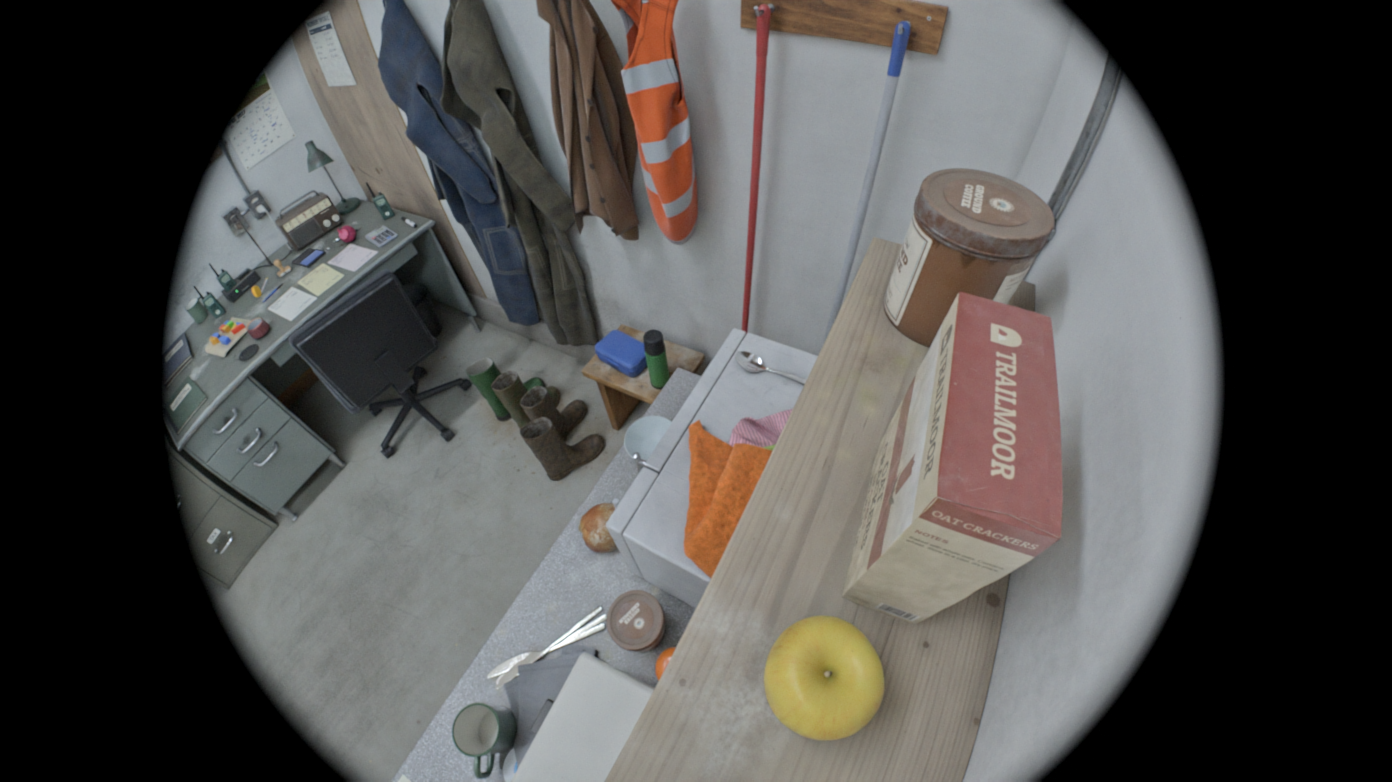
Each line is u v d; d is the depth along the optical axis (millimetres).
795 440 431
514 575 1768
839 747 281
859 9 809
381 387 1763
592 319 2064
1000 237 373
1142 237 303
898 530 237
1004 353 242
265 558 1806
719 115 1138
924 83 867
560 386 2351
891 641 321
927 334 483
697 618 340
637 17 919
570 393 2320
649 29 906
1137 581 194
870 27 824
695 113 1164
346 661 1556
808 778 271
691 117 1177
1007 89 797
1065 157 573
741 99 1080
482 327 2652
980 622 324
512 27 1200
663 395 1155
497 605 1697
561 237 1684
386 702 1472
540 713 523
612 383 1788
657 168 1122
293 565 1791
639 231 1579
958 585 247
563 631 826
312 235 1978
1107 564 227
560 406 2272
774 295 1497
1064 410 360
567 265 1880
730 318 1680
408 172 1964
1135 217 321
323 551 1834
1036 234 375
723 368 856
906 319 493
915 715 289
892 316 513
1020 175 862
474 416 2257
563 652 800
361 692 1488
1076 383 354
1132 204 332
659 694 308
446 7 1233
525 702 745
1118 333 307
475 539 1864
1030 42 715
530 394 1902
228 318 1704
